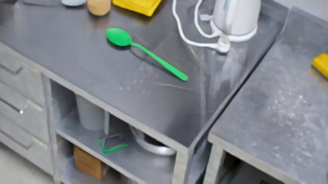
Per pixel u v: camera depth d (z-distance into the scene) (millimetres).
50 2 2132
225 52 2022
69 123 2250
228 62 1993
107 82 1902
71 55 1968
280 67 2038
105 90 1880
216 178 2027
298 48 2105
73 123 2251
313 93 1970
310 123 1886
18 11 2092
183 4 2167
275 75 2012
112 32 2036
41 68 1943
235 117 1883
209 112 1850
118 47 2005
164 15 2122
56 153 2365
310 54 2090
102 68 1939
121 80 1911
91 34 2037
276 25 2129
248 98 1938
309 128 1873
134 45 1985
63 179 2493
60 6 2121
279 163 1778
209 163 1978
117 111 1844
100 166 2398
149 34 2054
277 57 2068
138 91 1886
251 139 1831
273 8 2126
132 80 1914
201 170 2152
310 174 1758
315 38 2106
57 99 2150
